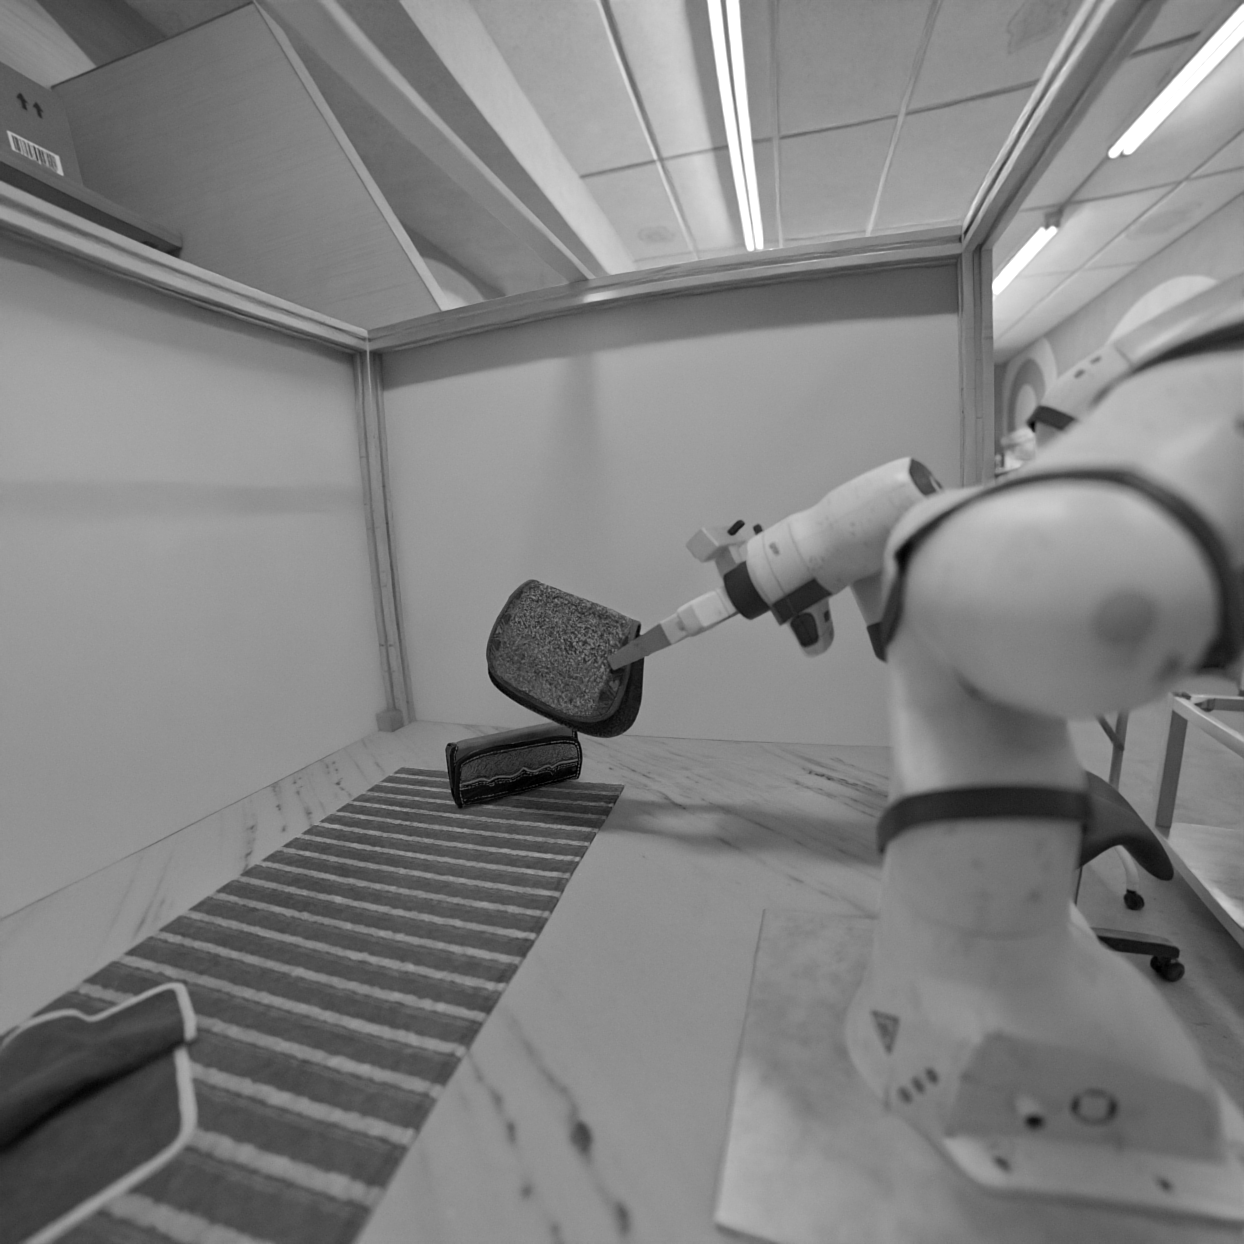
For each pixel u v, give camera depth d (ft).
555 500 3.439
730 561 1.947
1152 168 10.022
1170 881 5.058
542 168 8.375
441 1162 1.075
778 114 8.417
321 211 4.015
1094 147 9.379
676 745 3.368
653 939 1.752
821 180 10.223
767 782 2.811
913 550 1.026
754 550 1.834
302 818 2.619
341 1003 1.486
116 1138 1.124
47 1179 1.062
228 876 2.128
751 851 2.217
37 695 1.983
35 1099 1.144
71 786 2.082
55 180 3.610
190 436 2.542
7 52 4.251
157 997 1.490
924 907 1.055
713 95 7.944
